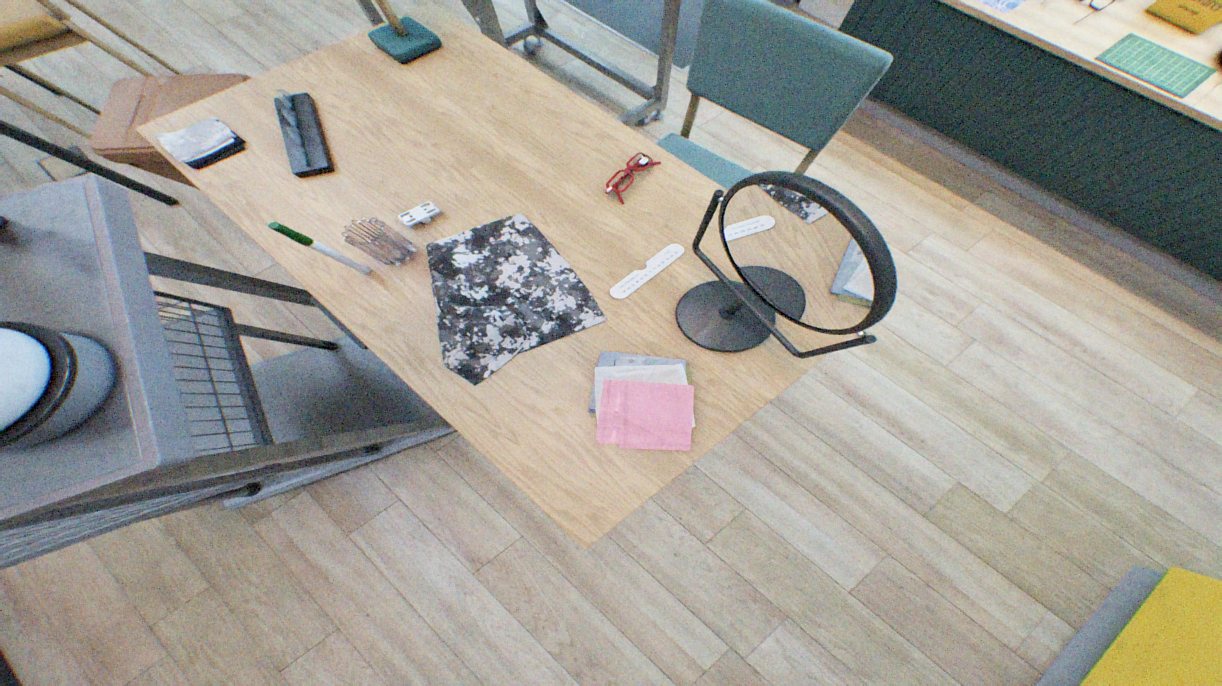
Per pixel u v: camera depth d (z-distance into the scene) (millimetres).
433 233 535
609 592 1032
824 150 1522
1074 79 1106
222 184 557
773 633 1007
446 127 596
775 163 1499
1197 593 905
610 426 449
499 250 525
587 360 480
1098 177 1248
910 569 1058
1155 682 826
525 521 1085
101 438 337
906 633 1010
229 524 1073
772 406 1196
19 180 1432
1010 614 1027
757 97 730
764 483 1124
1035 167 1339
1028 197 1454
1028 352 1263
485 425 453
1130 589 1025
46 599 1011
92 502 425
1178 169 1114
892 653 996
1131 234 1313
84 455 333
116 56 1203
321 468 982
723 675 977
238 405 679
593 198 557
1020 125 1269
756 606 1025
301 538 1064
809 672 981
